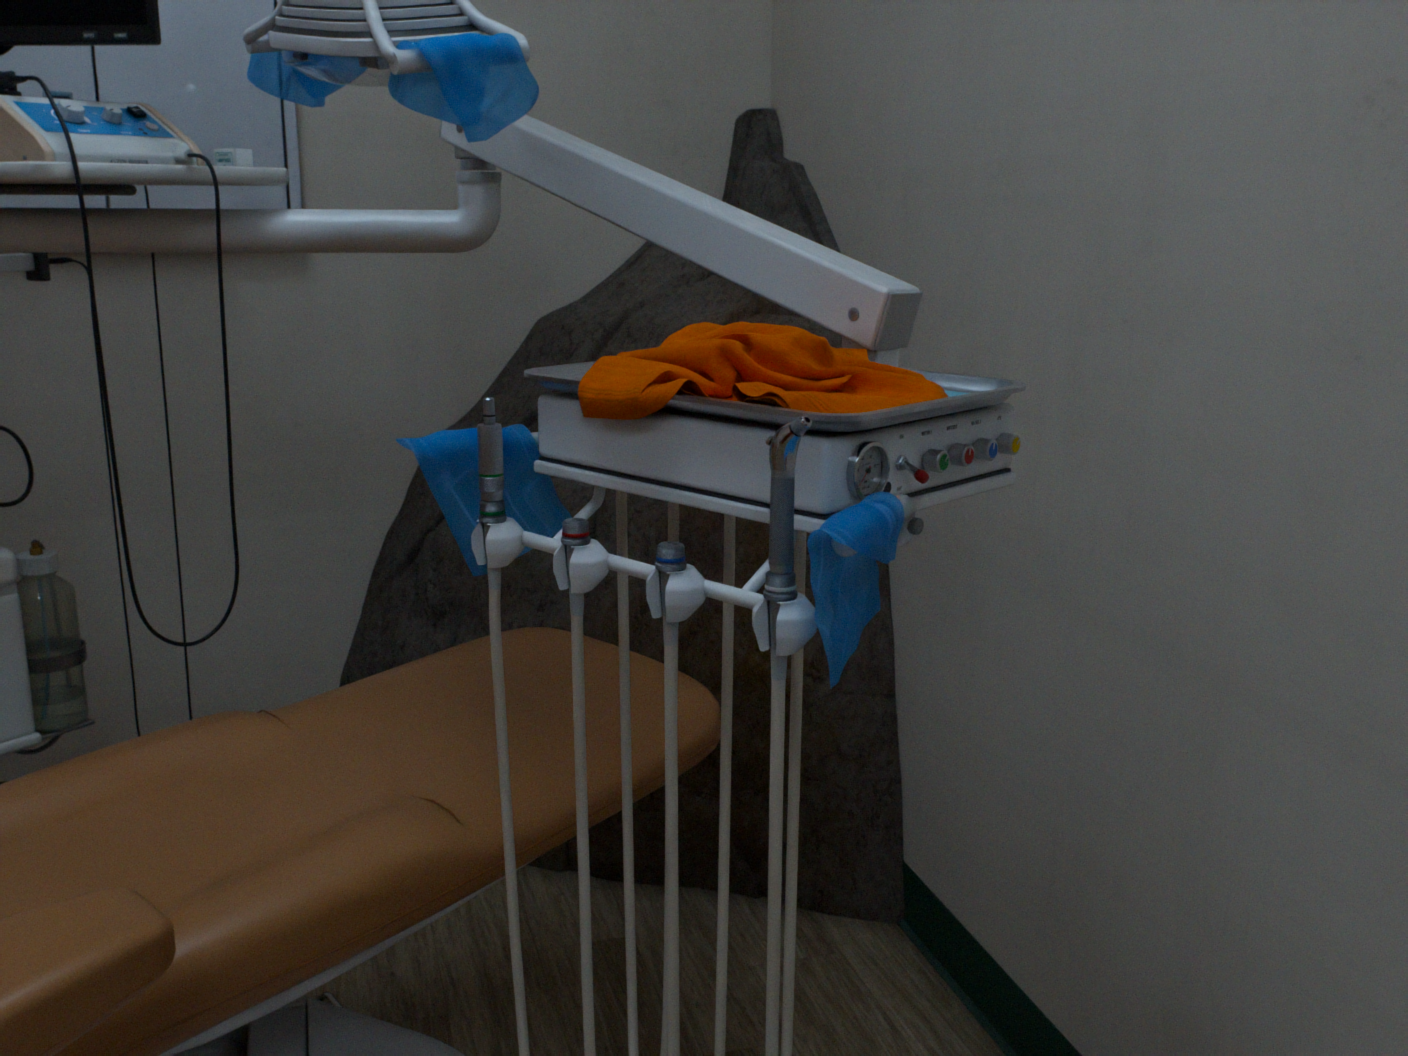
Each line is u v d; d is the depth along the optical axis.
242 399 2.413
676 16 2.473
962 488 1.054
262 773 1.465
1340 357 1.191
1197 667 1.414
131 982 0.931
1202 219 1.360
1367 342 1.159
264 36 1.353
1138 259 1.468
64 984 0.889
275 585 2.507
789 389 1.043
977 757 1.908
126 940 0.930
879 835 2.179
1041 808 1.744
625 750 1.231
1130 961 1.569
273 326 2.399
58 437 2.341
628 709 1.225
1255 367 1.298
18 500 1.666
